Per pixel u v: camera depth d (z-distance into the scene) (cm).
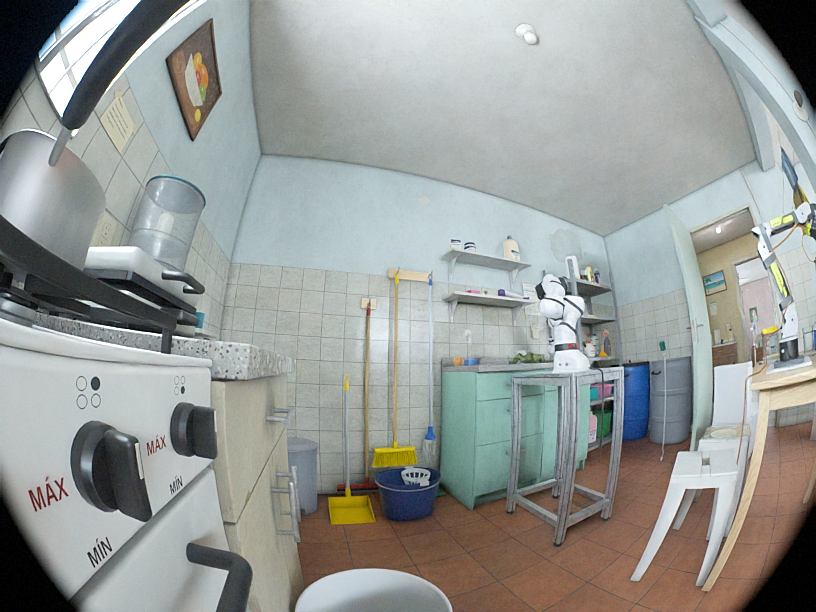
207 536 12.9
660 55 63.6
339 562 81.3
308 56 105.2
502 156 192.3
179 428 12.1
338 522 116.3
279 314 166.5
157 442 10.2
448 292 208.3
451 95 139.2
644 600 27.7
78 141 20.0
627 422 208.4
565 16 69.2
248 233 169.2
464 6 77.4
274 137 166.2
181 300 36.9
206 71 63.0
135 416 8.5
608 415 204.3
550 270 251.7
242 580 8.6
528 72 113.3
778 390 21.4
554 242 263.2
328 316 176.7
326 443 159.1
